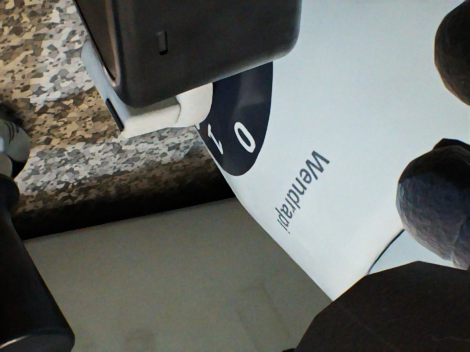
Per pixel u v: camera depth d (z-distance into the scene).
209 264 0.504
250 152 0.325
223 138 0.337
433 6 0.286
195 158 0.515
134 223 0.505
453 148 0.156
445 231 0.151
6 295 0.380
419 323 0.065
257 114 0.316
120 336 0.468
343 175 0.301
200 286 0.496
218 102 0.332
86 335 0.463
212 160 0.523
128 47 0.203
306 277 0.517
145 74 0.211
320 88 0.300
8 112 0.424
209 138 0.351
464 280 0.068
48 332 0.377
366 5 0.292
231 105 0.326
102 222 0.529
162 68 0.212
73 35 0.402
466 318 0.063
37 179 0.473
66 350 0.395
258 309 0.498
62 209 0.503
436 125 0.285
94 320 0.469
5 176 0.411
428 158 0.155
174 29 0.203
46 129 0.445
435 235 0.153
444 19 0.147
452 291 0.066
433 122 0.285
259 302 0.500
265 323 0.495
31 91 0.420
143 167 0.502
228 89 0.325
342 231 0.308
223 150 0.341
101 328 0.468
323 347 0.069
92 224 0.526
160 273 0.493
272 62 0.308
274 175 0.321
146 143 0.486
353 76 0.294
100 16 0.213
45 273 0.475
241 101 0.321
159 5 0.195
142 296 0.483
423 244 0.157
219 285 0.499
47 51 0.404
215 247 0.511
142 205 0.531
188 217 0.516
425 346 0.062
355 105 0.295
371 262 0.310
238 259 0.511
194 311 0.487
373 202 0.297
